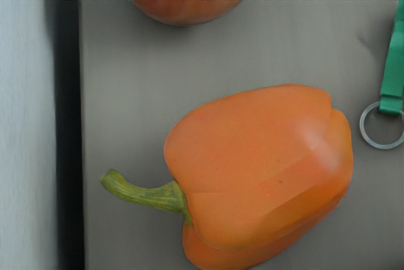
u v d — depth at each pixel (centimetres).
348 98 41.7
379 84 42.0
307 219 33.9
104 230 39.3
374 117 41.3
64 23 49.5
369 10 43.6
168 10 39.3
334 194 33.6
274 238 33.8
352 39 43.0
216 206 33.1
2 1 32.0
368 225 39.2
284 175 33.0
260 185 32.9
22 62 35.2
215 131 33.1
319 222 39.3
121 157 40.7
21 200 32.8
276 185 32.9
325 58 42.6
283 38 43.1
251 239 33.2
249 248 33.9
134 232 39.3
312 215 33.9
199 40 43.2
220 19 43.6
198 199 33.4
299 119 33.4
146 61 42.7
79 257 48.2
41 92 39.4
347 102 41.6
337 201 34.3
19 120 33.6
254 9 43.8
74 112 50.9
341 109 41.5
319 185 33.1
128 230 39.3
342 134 34.2
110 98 42.0
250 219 32.7
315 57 42.6
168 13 39.5
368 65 42.4
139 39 43.2
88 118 41.6
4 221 29.5
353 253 38.7
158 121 41.4
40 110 38.8
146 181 40.2
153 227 39.3
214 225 33.3
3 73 31.2
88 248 39.0
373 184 39.9
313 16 43.6
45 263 37.0
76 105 52.2
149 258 38.8
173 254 38.8
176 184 35.4
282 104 33.7
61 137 44.7
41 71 39.9
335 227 39.2
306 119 33.5
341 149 33.9
